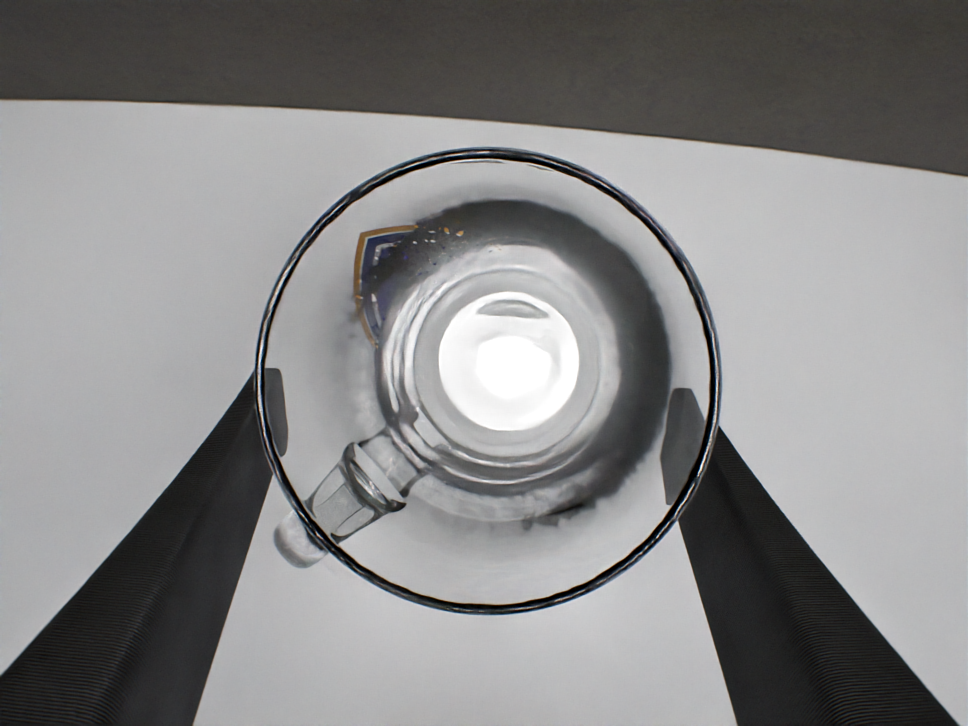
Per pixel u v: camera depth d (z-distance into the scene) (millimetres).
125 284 436
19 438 422
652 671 423
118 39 371
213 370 433
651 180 458
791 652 69
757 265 455
